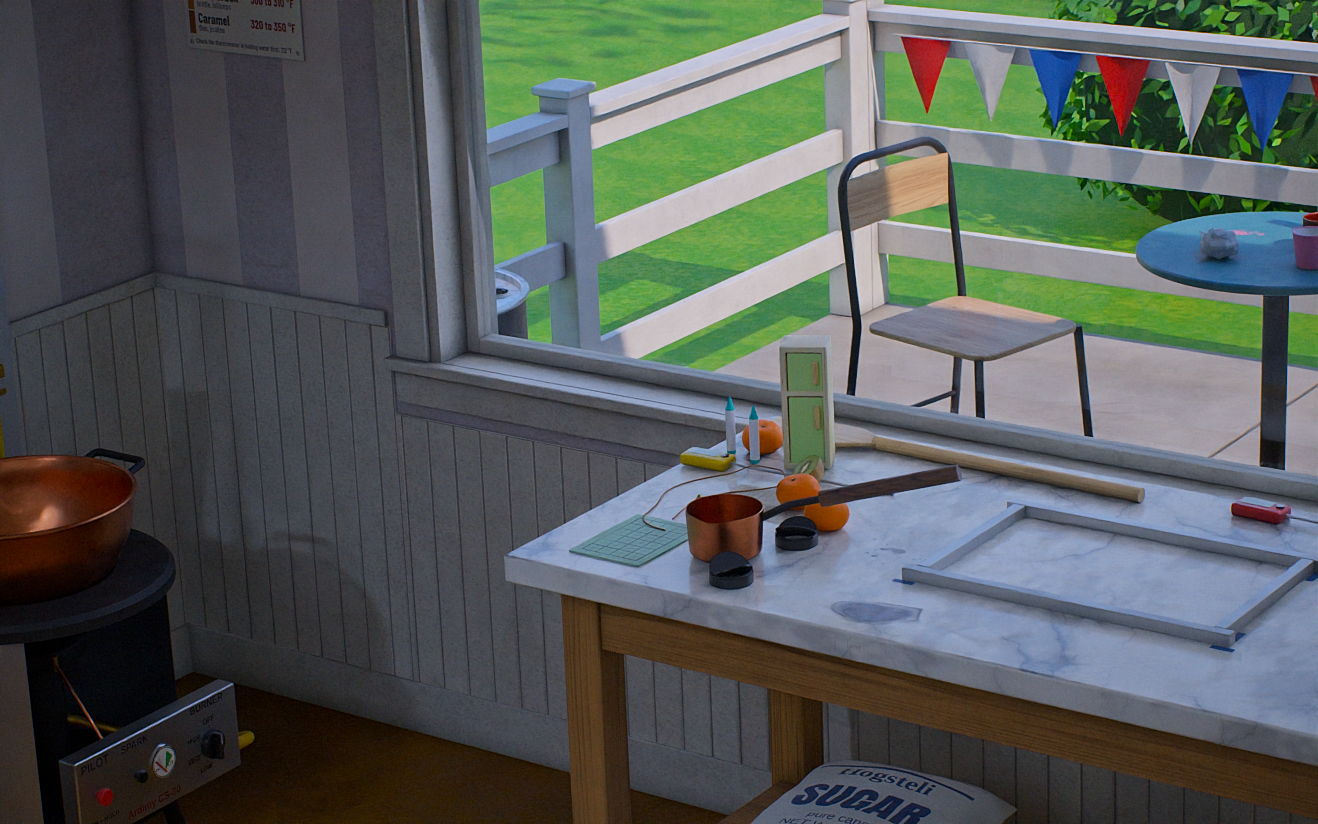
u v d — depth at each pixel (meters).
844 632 4.437
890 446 5.135
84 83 6.054
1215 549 4.661
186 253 6.226
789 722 5.362
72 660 5.510
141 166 6.217
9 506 5.665
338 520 6.179
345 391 6.069
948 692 4.446
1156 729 4.177
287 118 5.964
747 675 4.653
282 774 6.049
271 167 6.025
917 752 5.503
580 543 4.810
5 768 5.362
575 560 4.742
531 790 5.934
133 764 5.384
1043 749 4.378
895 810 5.009
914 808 5.020
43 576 5.326
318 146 5.938
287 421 6.186
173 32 6.076
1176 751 4.250
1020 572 4.620
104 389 6.216
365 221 5.922
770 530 4.830
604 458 5.734
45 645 5.487
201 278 6.222
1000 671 4.297
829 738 5.611
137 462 5.623
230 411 6.272
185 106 6.113
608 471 5.737
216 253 6.177
